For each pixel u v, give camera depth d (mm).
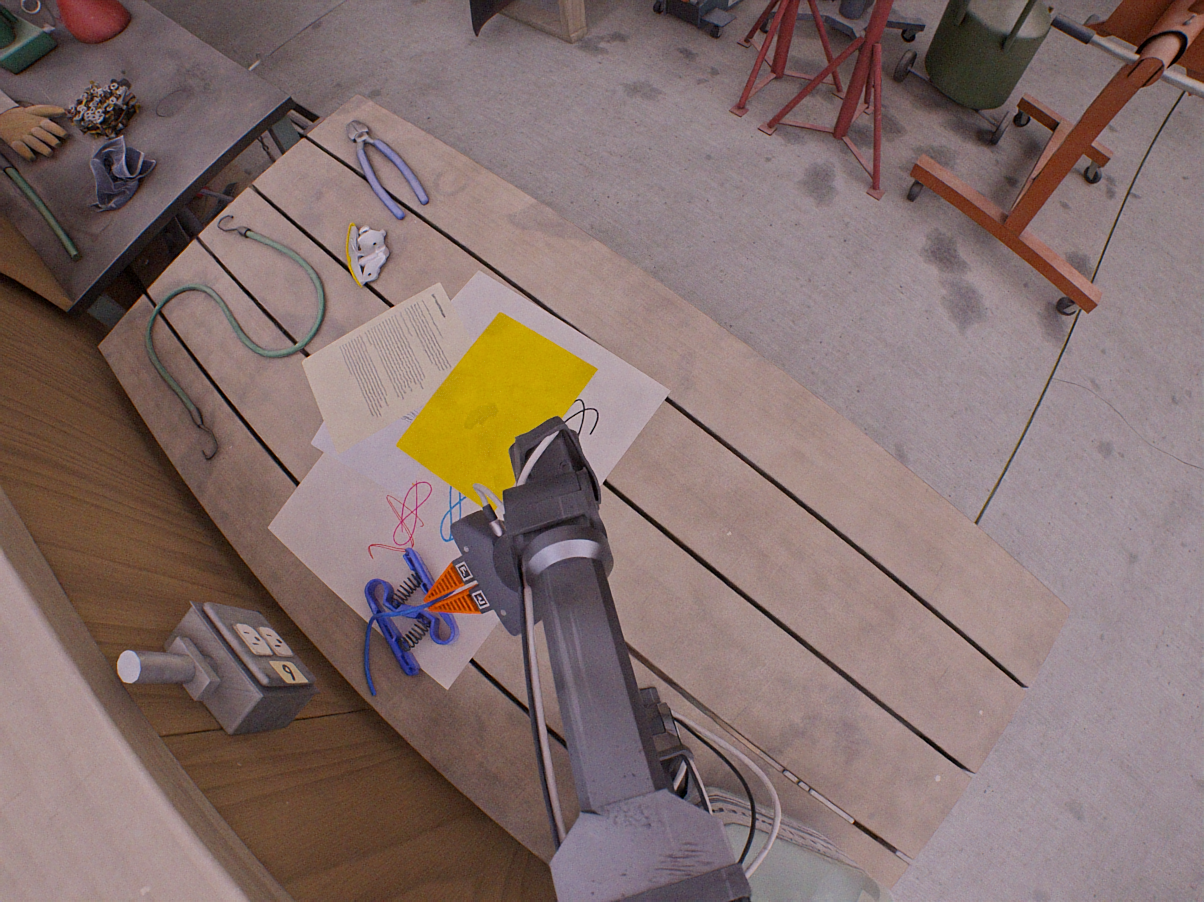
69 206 910
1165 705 1376
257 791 392
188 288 826
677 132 1972
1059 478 1592
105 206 882
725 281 1789
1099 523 1546
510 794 625
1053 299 1773
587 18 2188
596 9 2209
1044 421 1645
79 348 837
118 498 591
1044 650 652
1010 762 1361
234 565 769
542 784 343
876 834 600
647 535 710
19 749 308
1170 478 1579
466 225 843
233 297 823
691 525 712
